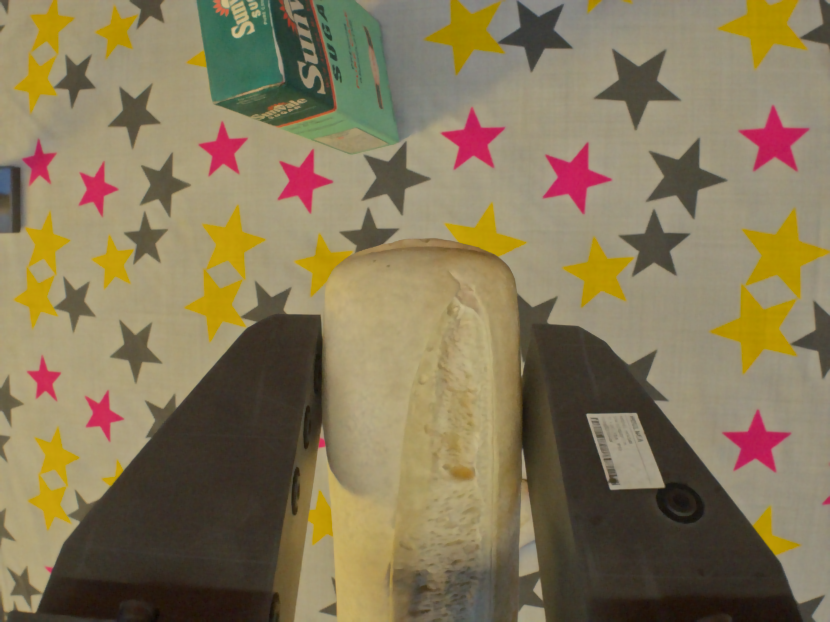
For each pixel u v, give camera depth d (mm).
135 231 522
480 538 133
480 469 131
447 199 448
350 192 467
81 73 524
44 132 541
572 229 427
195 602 89
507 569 139
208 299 508
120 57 512
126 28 508
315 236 478
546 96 423
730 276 403
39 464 578
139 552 94
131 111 513
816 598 403
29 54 539
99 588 89
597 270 425
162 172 509
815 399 394
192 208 504
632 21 403
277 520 100
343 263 141
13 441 585
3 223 548
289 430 114
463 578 134
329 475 139
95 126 524
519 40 424
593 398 123
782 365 398
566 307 433
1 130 555
